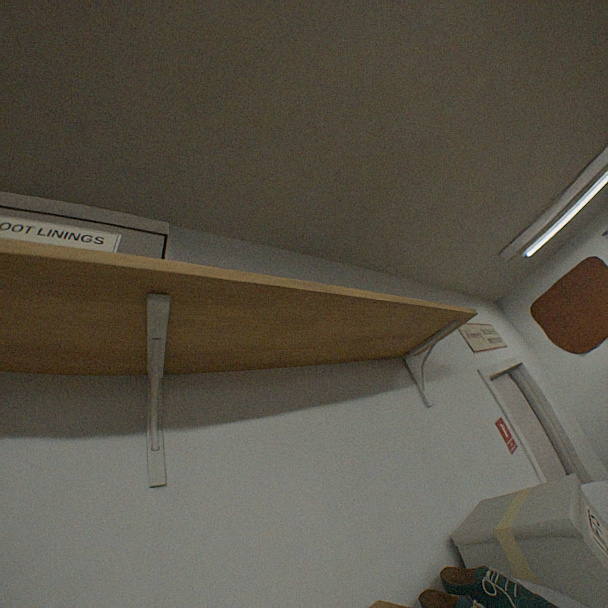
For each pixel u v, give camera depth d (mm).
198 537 315
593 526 312
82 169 522
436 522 517
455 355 1160
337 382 676
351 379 710
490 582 289
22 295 215
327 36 467
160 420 396
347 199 884
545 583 299
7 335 246
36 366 315
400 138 740
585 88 685
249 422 487
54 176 500
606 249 1618
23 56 318
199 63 445
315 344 559
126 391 405
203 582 269
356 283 1113
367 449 579
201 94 500
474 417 898
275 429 504
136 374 429
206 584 269
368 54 519
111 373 400
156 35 369
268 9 394
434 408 811
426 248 1287
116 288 261
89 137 474
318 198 844
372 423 640
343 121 652
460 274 1674
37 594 193
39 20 300
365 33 475
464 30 488
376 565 394
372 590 352
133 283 265
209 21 382
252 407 512
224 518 353
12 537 204
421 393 822
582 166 1080
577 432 1524
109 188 590
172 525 309
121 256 248
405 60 545
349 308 471
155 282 275
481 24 477
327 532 408
